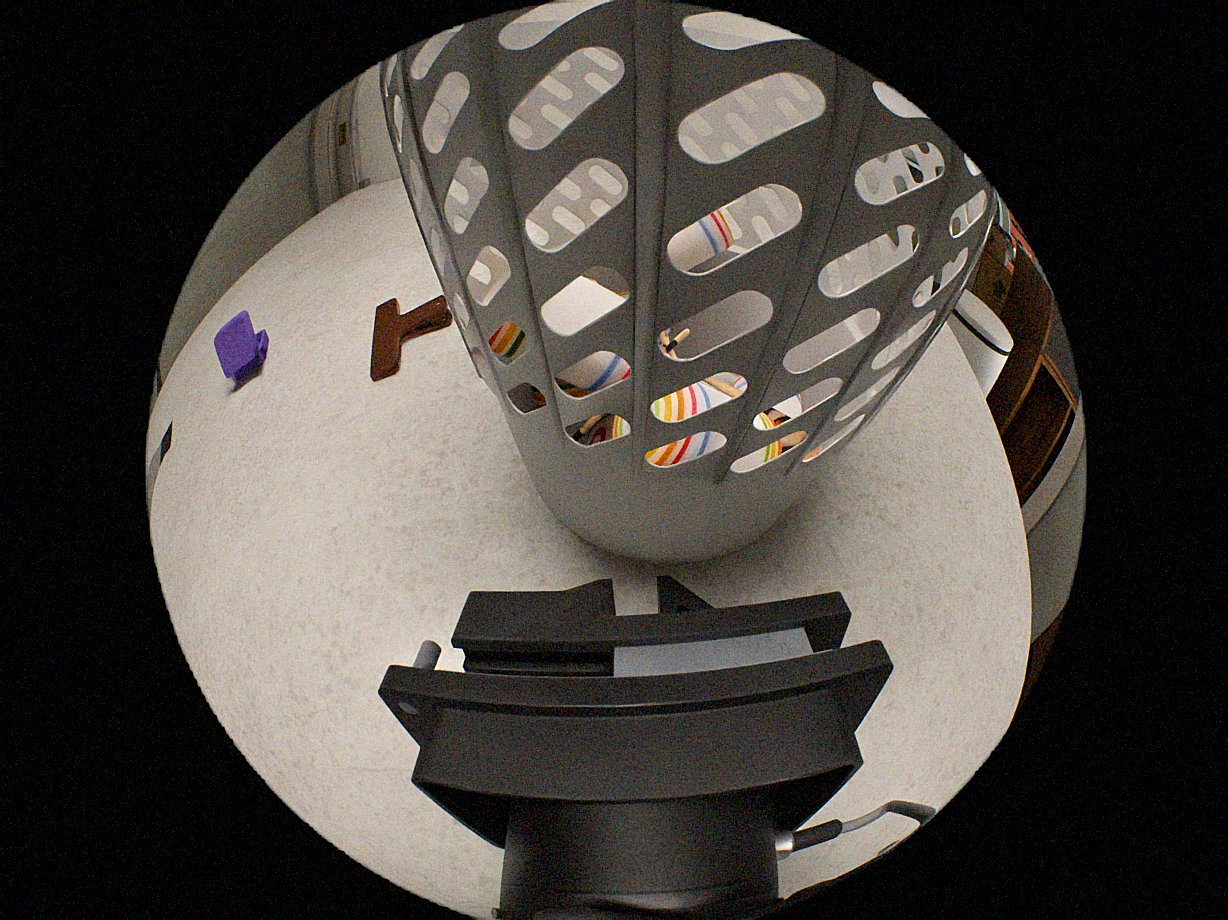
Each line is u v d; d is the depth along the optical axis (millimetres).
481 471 283
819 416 123
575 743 65
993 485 286
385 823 136
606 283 303
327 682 187
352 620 214
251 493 262
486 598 97
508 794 54
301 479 273
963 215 106
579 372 197
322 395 329
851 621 223
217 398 337
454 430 304
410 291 433
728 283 82
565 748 64
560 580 239
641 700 69
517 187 74
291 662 189
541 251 87
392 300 401
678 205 68
